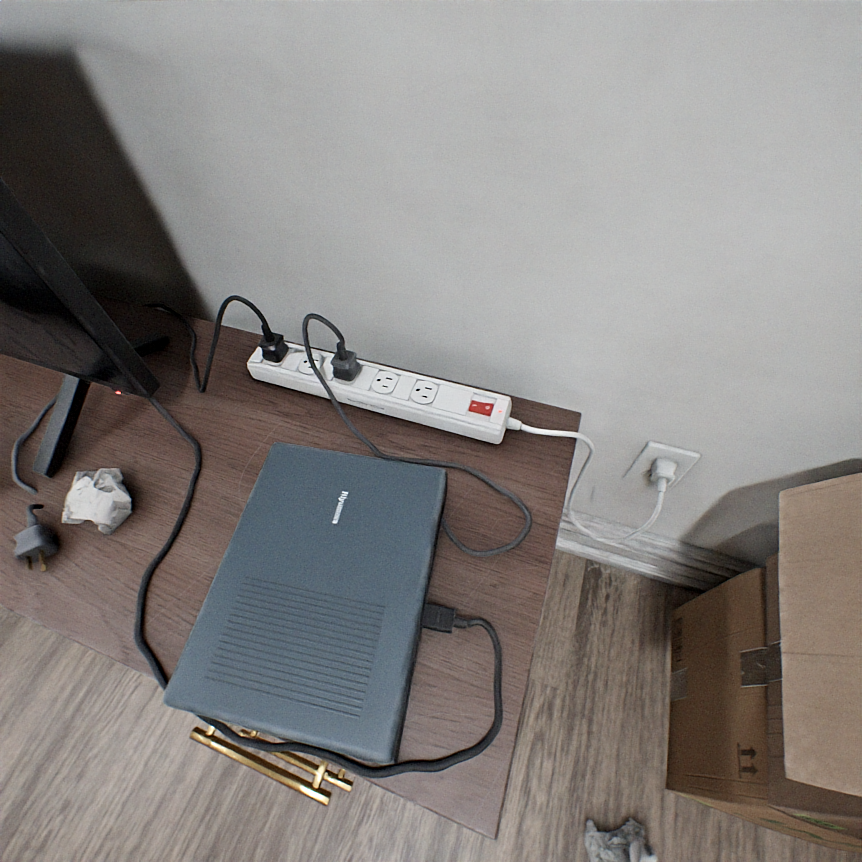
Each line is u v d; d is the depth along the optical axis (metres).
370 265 0.589
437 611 0.418
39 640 0.960
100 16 0.452
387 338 0.691
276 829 0.772
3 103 0.583
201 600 0.456
